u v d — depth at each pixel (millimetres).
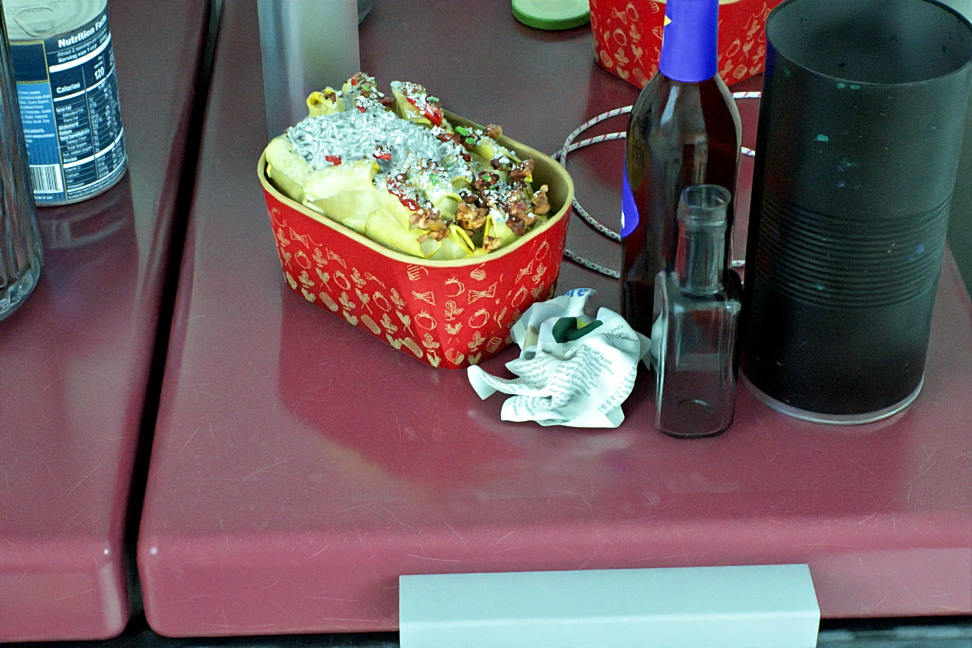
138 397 1029
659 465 976
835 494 958
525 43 1338
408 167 1014
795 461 978
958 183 1453
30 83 1120
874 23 973
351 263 1027
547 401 993
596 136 1237
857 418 1000
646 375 1036
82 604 945
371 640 976
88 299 1093
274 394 1023
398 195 996
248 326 1072
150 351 1067
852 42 981
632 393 1023
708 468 974
